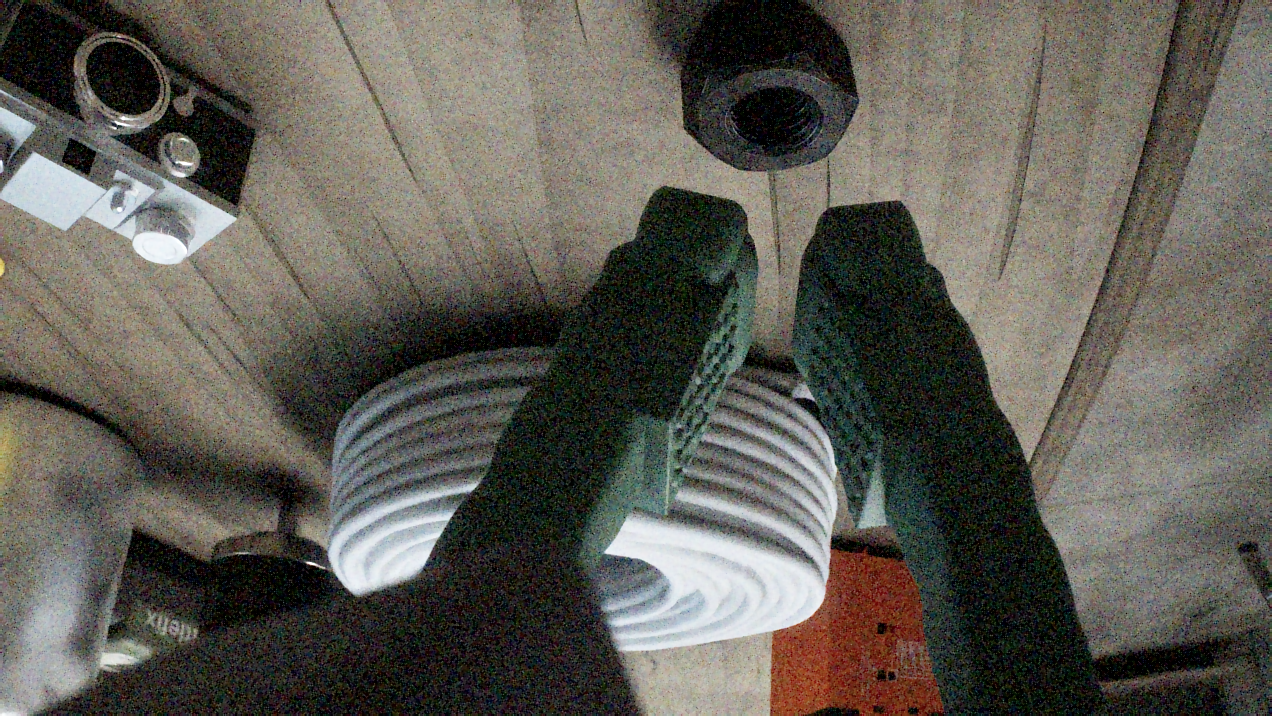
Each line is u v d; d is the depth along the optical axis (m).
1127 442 2.083
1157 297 1.609
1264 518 2.379
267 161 0.266
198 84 0.245
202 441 0.418
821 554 0.303
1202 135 1.252
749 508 0.282
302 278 0.309
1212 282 1.535
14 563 0.366
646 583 0.366
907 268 0.141
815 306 0.153
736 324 0.160
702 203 0.154
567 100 0.233
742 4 0.200
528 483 0.136
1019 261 0.253
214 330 0.342
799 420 0.309
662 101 0.229
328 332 0.333
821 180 0.242
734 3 0.202
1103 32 0.182
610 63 0.222
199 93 0.240
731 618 0.346
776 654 0.438
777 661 0.435
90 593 0.386
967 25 0.192
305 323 0.330
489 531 0.131
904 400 0.131
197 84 0.240
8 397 0.393
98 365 0.375
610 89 0.228
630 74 0.223
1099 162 0.215
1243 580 2.844
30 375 0.390
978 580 0.111
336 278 0.307
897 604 0.416
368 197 0.273
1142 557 2.697
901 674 0.400
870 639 0.405
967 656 0.108
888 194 0.241
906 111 0.217
